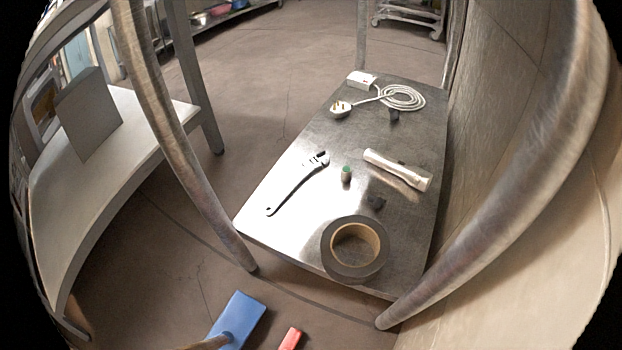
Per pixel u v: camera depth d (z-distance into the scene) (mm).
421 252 413
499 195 114
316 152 586
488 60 409
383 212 482
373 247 420
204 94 731
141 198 757
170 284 541
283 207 499
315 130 668
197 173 309
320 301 535
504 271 167
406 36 1885
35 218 351
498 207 114
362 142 629
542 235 125
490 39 396
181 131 267
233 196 768
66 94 436
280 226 468
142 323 432
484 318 159
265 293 549
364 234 428
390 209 485
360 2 751
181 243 640
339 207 495
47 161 597
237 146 938
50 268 253
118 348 332
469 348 149
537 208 90
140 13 155
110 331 367
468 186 407
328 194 519
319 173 561
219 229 393
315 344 454
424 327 319
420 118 697
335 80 1279
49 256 281
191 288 542
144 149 596
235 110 1119
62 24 181
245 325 438
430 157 583
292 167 576
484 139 373
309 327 486
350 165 575
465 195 410
